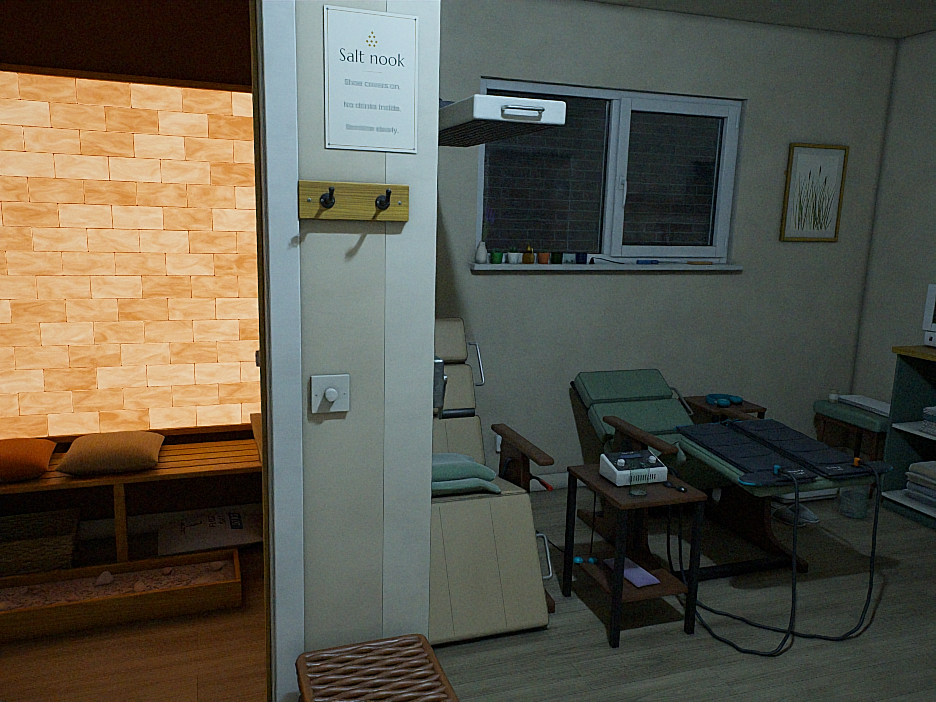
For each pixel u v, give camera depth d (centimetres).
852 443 493.6
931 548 368.1
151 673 252.6
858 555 357.3
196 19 327.8
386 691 161.3
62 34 312.8
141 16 320.8
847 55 443.5
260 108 156.0
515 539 287.6
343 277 166.9
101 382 334.4
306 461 171.7
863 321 482.0
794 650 276.8
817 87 440.7
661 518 392.8
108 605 278.4
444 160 375.1
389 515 181.0
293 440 168.4
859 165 461.2
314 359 168.0
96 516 351.3
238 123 333.6
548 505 405.6
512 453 321.7
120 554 310.6
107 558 332.7
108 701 238.4
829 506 417.3
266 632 180.8
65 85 309.7
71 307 325.1
